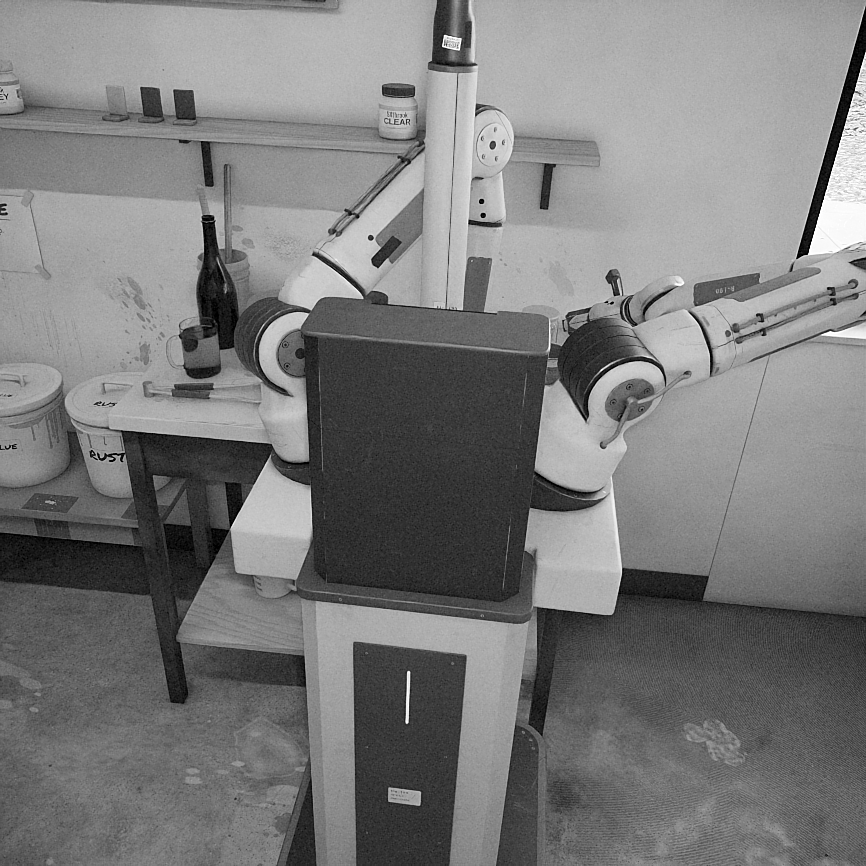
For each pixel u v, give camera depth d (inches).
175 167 78.93
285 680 86.36
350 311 34.67
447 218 36.14
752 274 51.18
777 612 98.19
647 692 86.91
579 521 44.16
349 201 78.88
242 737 80.09
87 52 74.40
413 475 35.73
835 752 81.33
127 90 75.74
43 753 77.68
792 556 94.61
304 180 78.29
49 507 82.94
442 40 32.76
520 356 32.25
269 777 76.44
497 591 38.49
